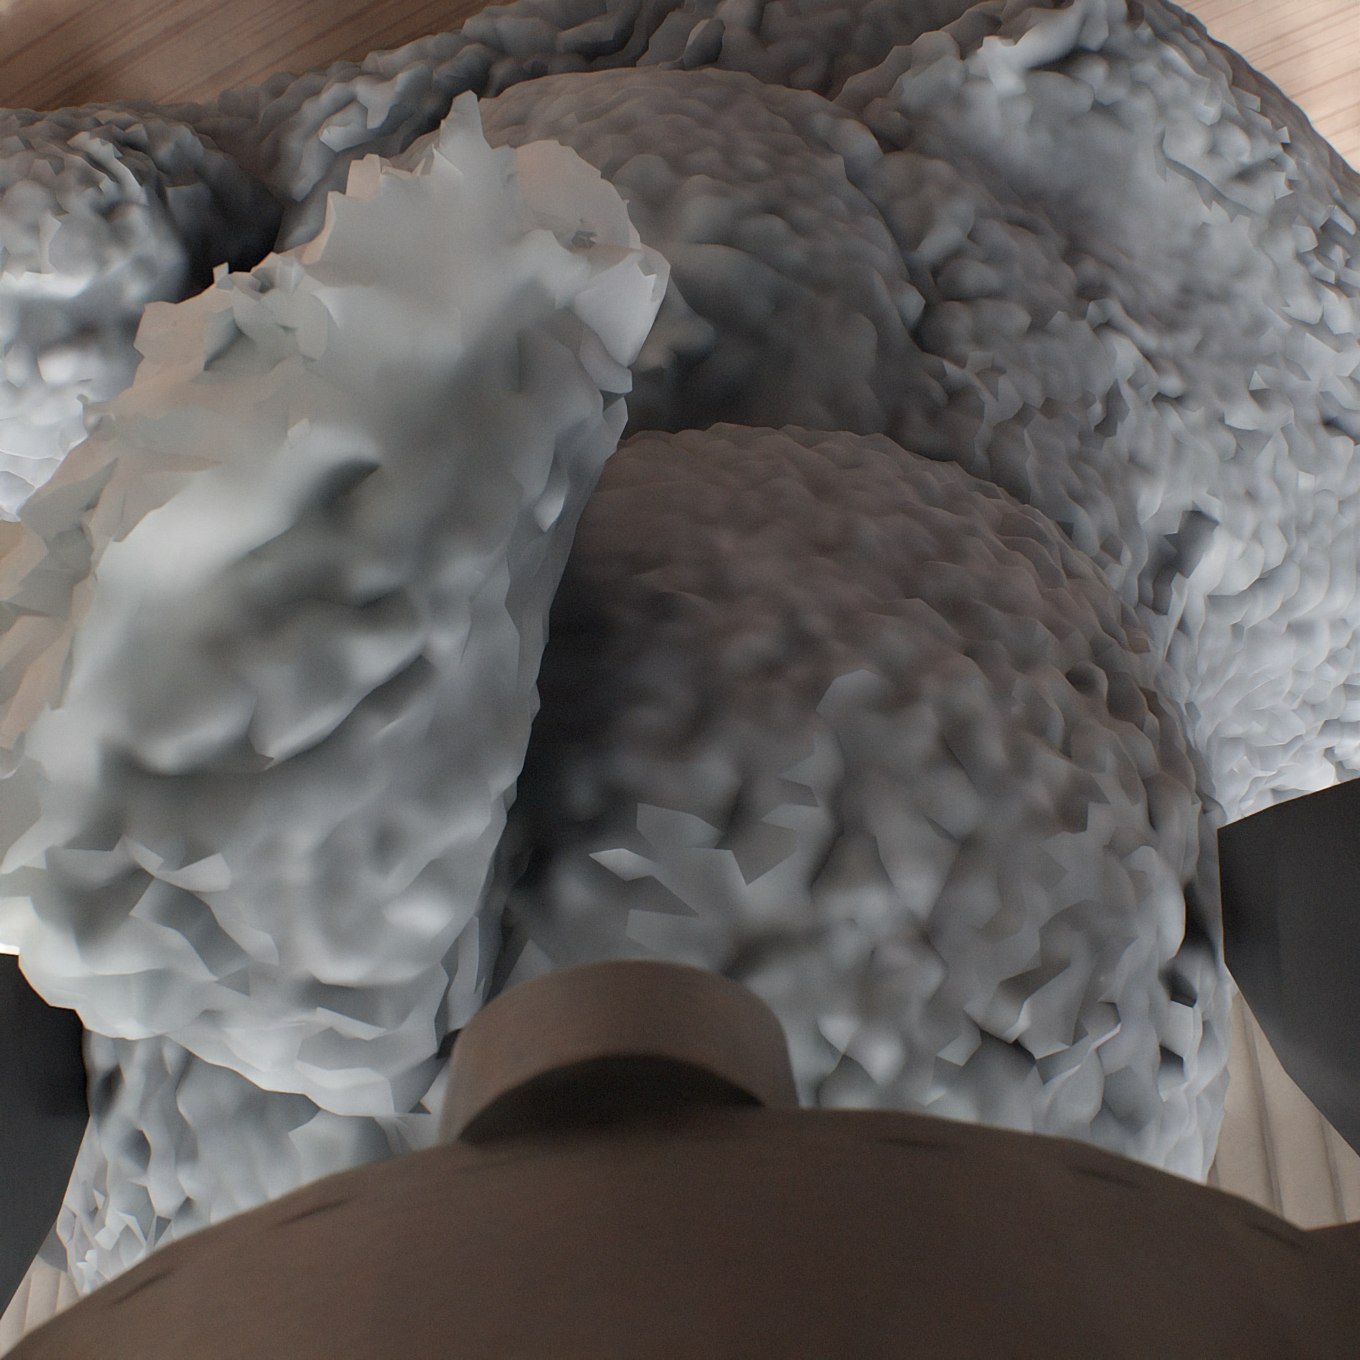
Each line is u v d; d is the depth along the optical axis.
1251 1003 0.151
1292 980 0.141
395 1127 0.132
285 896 0.117
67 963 0.120
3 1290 0.133
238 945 0.117
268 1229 0.053
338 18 0.310
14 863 0.112
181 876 0.114
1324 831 0.134
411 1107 0.131
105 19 0.308
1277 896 0.142
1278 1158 1.570
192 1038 0.128
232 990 0.120
